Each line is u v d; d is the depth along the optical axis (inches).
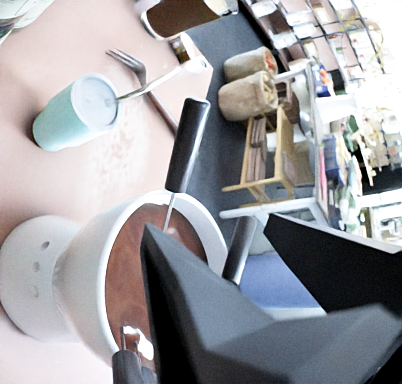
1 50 9.26
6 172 9.54
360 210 170.55
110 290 6.22
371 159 235.46
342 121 105.93
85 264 5.61
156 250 3.27
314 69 102.59
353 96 86.26
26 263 7.92
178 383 2.68
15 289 7.85
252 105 94.88
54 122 9.31
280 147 90.57
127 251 6.78
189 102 6.15
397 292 3.68
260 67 100.58
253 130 101.50
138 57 16.06
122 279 6.53
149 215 7.51
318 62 174.01
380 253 3.90
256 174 91.76
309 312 147.87
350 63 166.27
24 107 10.34
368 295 4.04
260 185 97.18
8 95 9.73
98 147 13.11
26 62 10.39
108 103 9.74
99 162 13.08
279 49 153.68
